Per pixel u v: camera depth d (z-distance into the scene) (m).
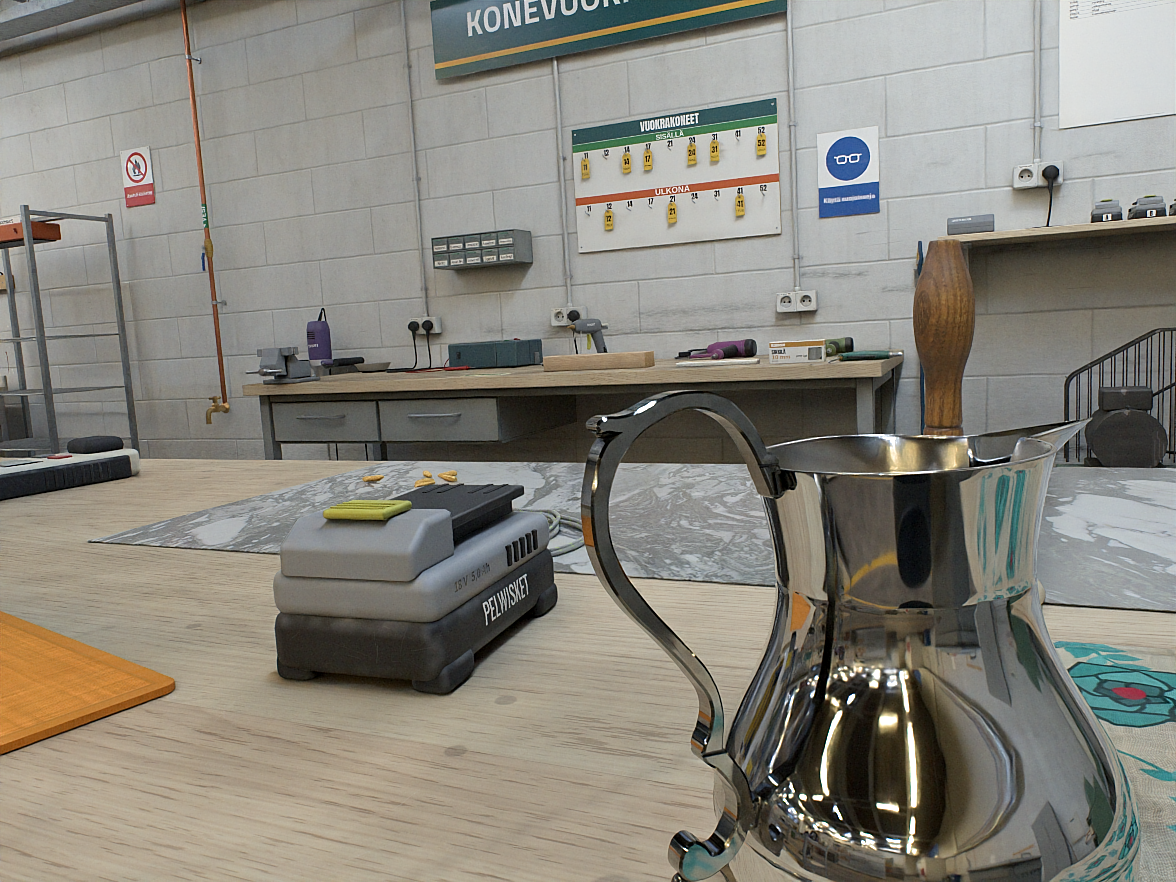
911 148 2.913
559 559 0.506
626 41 3.216
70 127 4.455
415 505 0.386
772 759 0.156
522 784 0.259
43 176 4.579
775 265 3.138
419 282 3.743
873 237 2.995
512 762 0.273
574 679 0.335
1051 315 2.811
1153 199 2.473
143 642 0.407
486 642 0.358
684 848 0.150
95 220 4.258
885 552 0.145
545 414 3.150
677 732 0.286
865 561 0.147
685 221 3.236
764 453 0.151
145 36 4.179
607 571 0.140
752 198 3.128
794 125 3.038
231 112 4.031
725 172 3.155
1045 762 0.142
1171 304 2.679
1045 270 2.802
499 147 3.513
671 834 0.229
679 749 0.275
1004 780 0.139
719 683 0.323
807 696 0.155
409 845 0.231
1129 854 0.144
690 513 0.607
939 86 2.856
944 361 0.388
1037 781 0.140
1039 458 0.144
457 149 3.589
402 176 3.710
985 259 2.867
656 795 0.249
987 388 2.913
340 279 3.906
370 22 3.677
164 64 4.154
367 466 0.934
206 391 4.313
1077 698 0.154
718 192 3.174
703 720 0.152
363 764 0.277
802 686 0.156
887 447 0.190
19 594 0.503
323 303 3.960
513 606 0.380
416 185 3.670
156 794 0.266
